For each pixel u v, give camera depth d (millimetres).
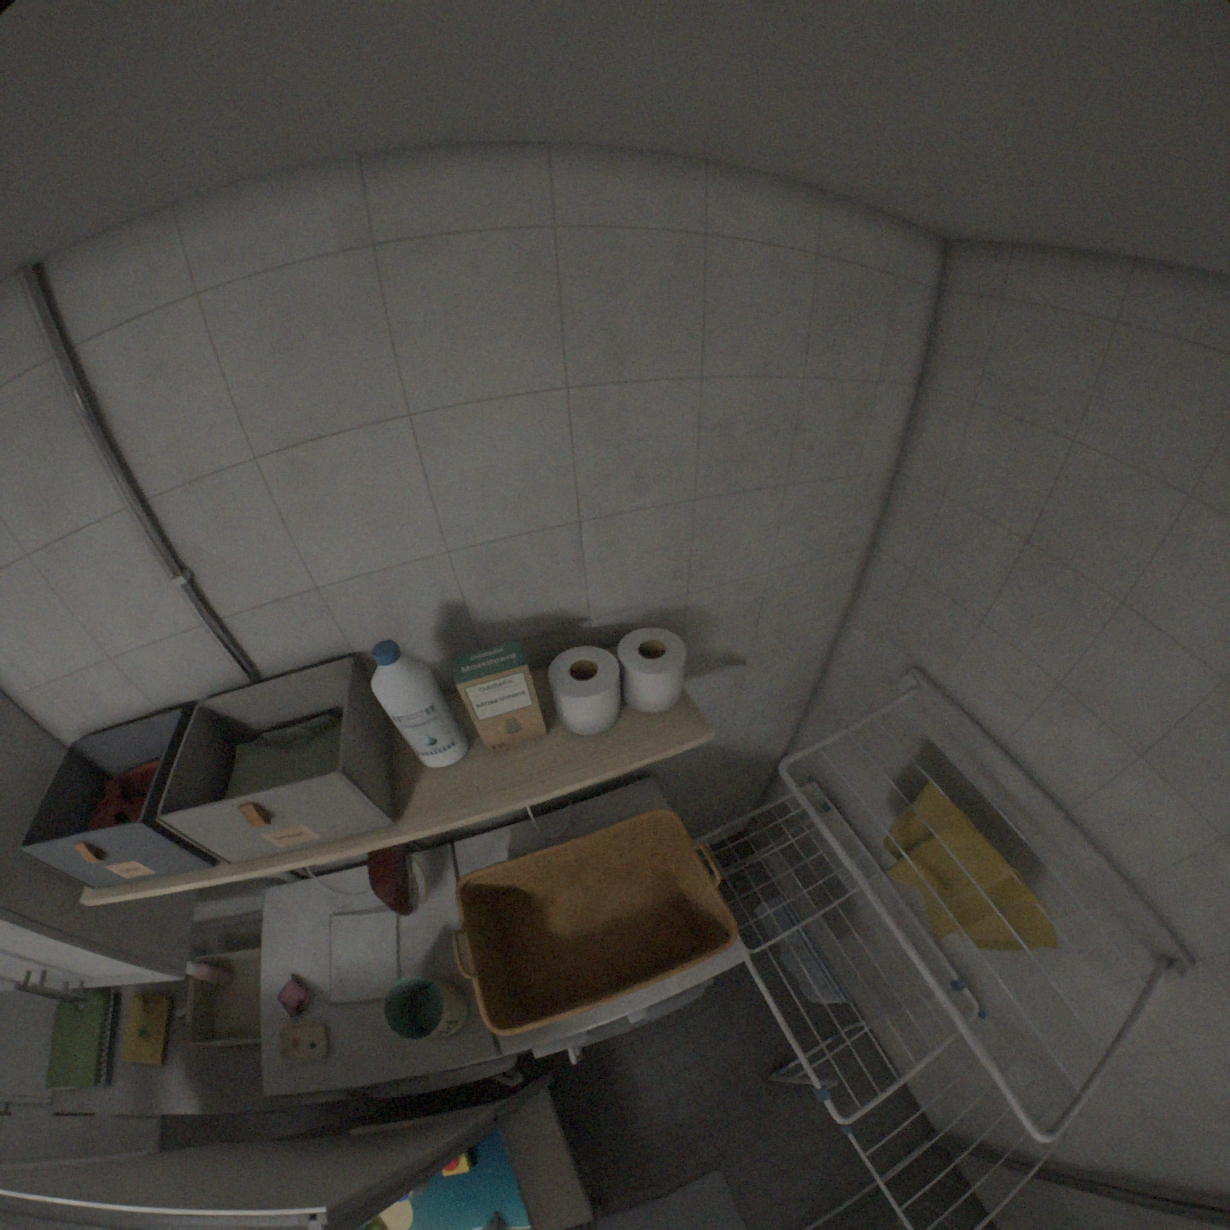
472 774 603
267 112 137
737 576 830
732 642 964
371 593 558
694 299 466
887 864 1119
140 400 282
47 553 296
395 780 591
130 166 117
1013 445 552
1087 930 503
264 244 259
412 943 803
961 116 160
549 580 668
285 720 592
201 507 383
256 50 82
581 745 643
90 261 176
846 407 662
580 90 201
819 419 659
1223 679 301
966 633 756
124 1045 544
